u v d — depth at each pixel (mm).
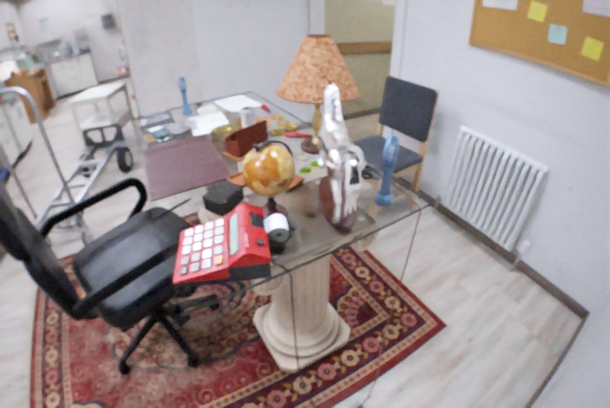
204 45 2493
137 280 1038
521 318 1399
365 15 3112
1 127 2761
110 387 1154
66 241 1985
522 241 1631
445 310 1505
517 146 1508
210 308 1563
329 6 2859
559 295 1439
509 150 1479
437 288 1632
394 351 1333
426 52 1851
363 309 1544
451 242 1934
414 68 1992
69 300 759
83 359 1252
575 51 1035
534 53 1227
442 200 2006
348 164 784
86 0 5425
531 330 1327
